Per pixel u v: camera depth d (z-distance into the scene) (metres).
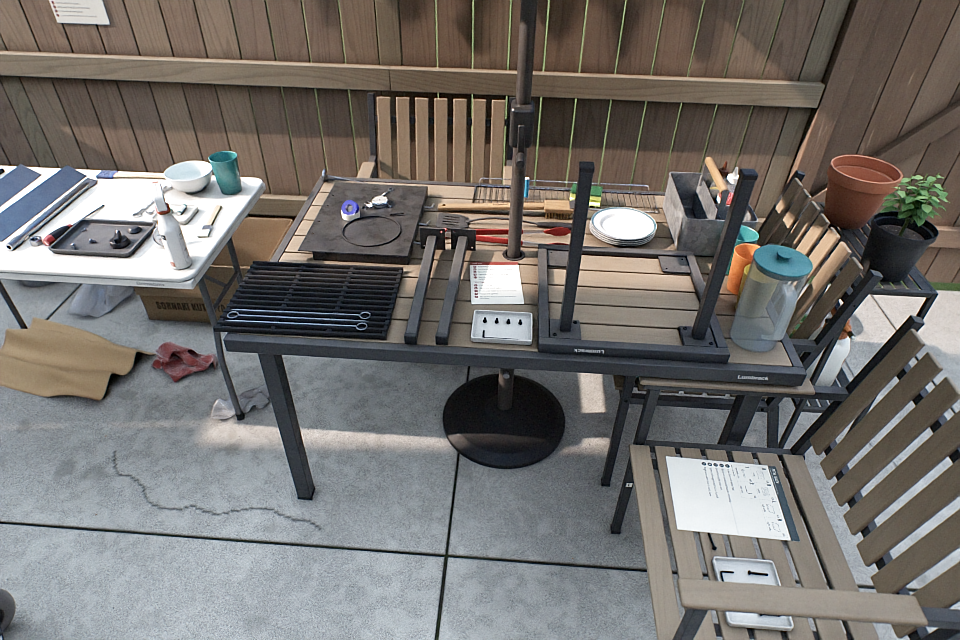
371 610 1.732
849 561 1.869
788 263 1.388
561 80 2.435
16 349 2.519
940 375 2.507
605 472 2.021
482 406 2.256
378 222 1.906
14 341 2.521
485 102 2.384
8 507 1.969
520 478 2.086
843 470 1.460
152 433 2.212
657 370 1.480
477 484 2.064
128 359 2.431
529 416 2.226
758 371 1.461
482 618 1.719
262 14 2.399
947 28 2.264
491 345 1.518
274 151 2.755
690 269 1.739
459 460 2.140
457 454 2.161
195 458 2.130
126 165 2.851
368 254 1.769
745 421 1.638
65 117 2.723
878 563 1.294
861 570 1.847
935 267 2.882
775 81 2.402
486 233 1.903
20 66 2.554
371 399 2.357
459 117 2.411
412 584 1.793
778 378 1.468
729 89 2.411
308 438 2.205
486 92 2.485
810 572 1.378
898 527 1.251
